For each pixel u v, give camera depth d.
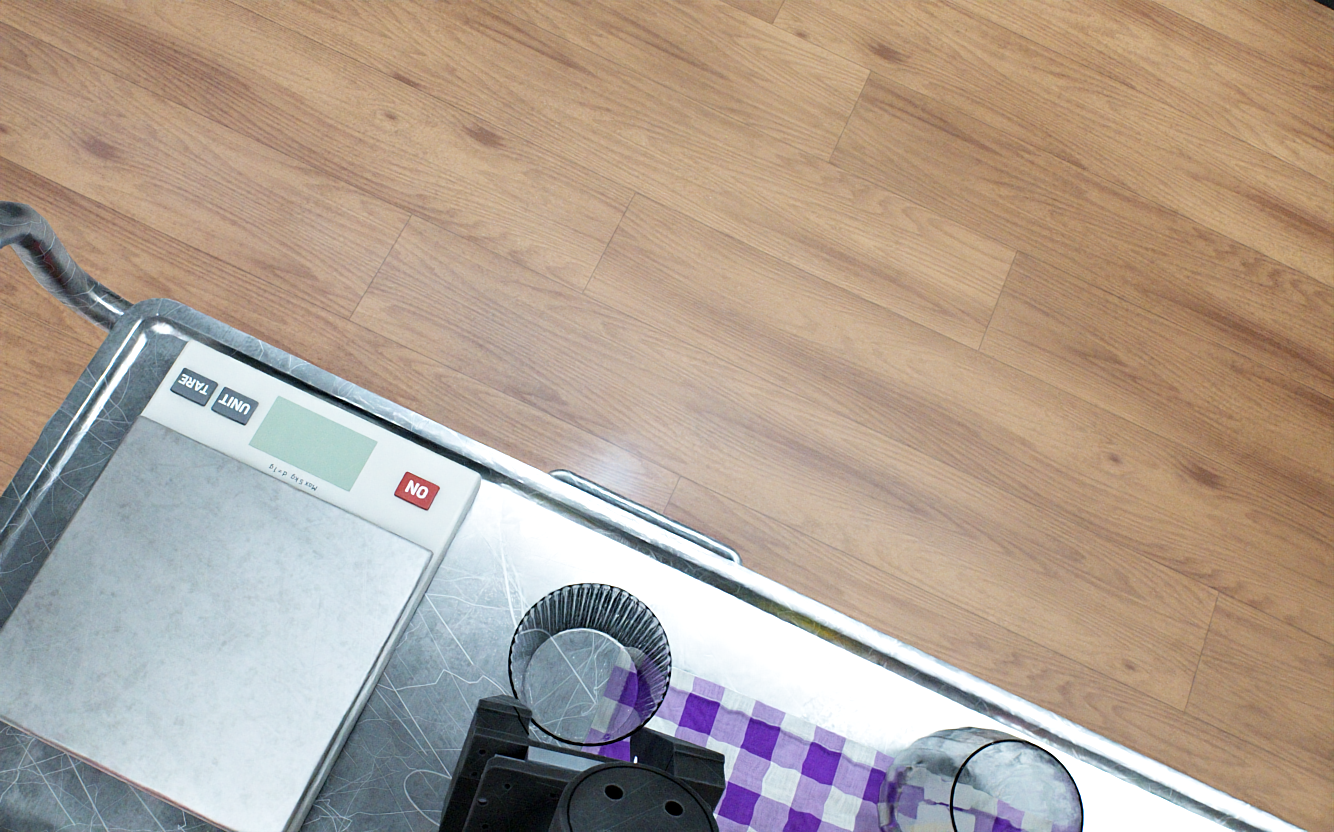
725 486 1.695
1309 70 2.062
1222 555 1.764
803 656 0.773
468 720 0.734
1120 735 1.662
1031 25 2.009
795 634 0.776
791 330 1.782
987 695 0.771
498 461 0.775
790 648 0.773
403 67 1.829
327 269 1.715
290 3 1.837
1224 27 2.064
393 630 0.707
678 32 1.913
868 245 1.843
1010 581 1.709
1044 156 1.934
